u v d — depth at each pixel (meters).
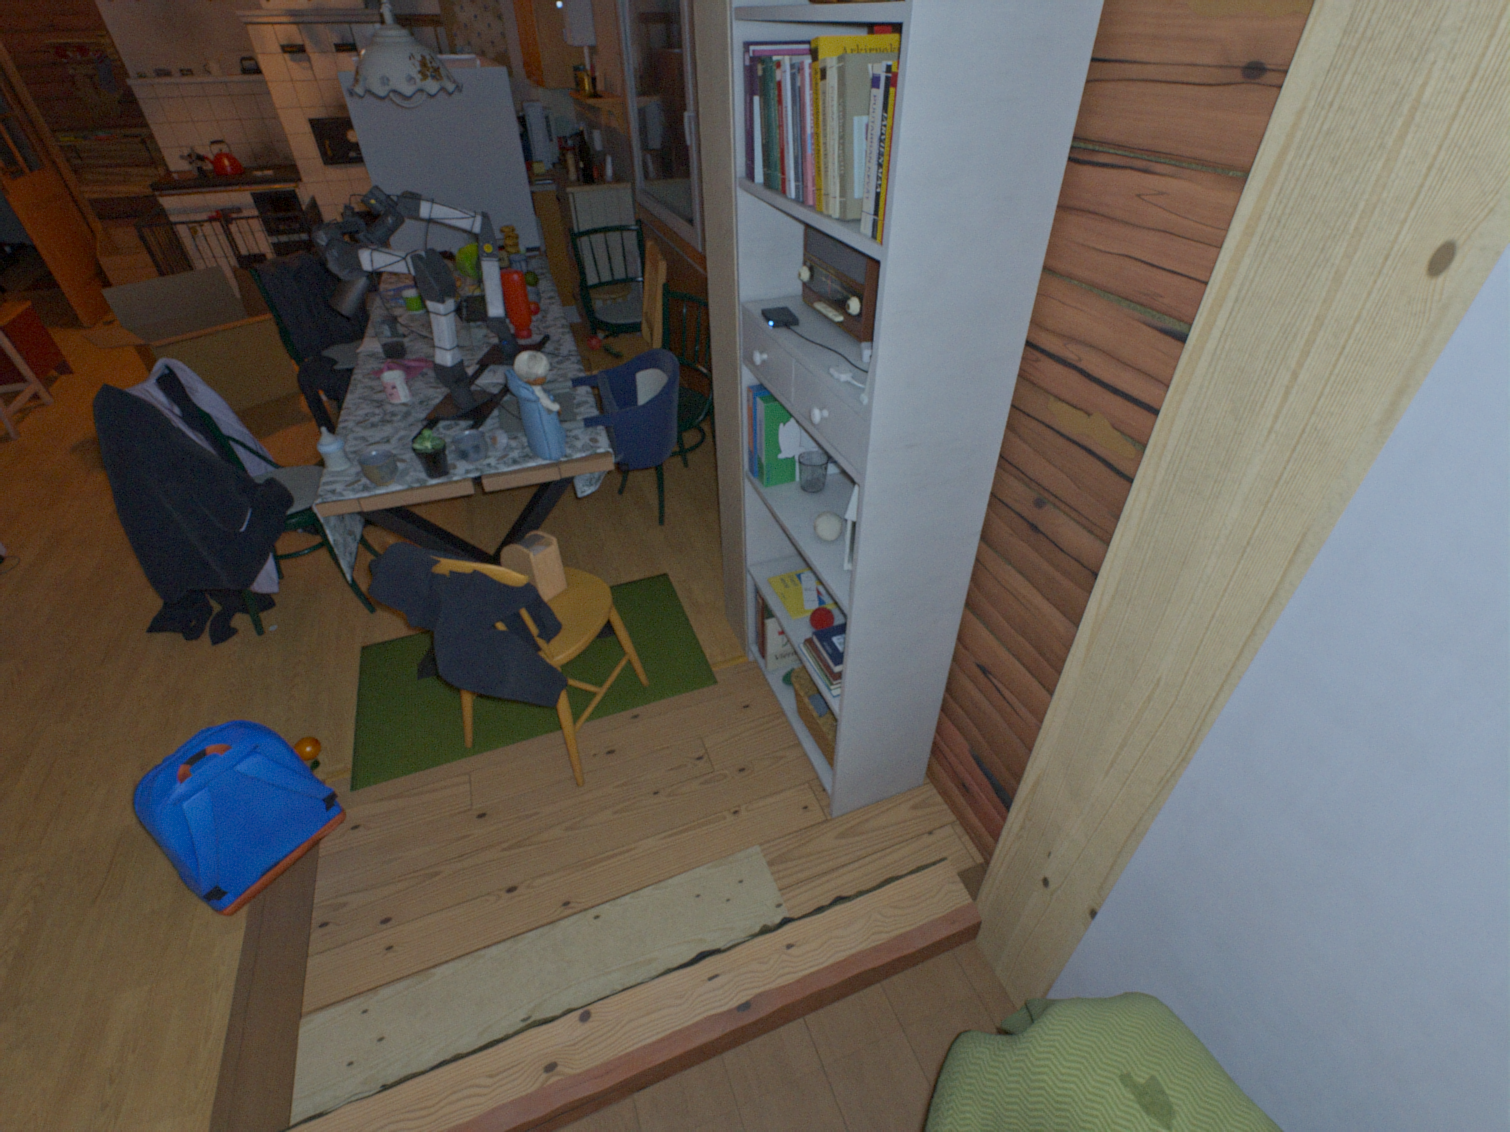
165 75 5.043
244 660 2.456
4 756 2.143
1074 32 0.944
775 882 1.815
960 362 1.196
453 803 2.004
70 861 1.874
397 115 3.527
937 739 1.924
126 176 5.278
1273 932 0.893
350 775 2.080
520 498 3.267
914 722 1.821
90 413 4.002
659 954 1.658
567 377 2.490
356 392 2.397
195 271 3.951
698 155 2.929
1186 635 0.911
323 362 3.244
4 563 2.904
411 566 1.517
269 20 4.545
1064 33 0.940
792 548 2.198
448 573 1.537
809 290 1.605
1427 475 0.627
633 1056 1.440
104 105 5.029
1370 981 0.788
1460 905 0.684
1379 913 0.761
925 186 0.992
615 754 2.133
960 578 1.542
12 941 1.713
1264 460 0.762
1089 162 1.038
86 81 4.926
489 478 1.958
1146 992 1.151
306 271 3.290
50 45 4.809
